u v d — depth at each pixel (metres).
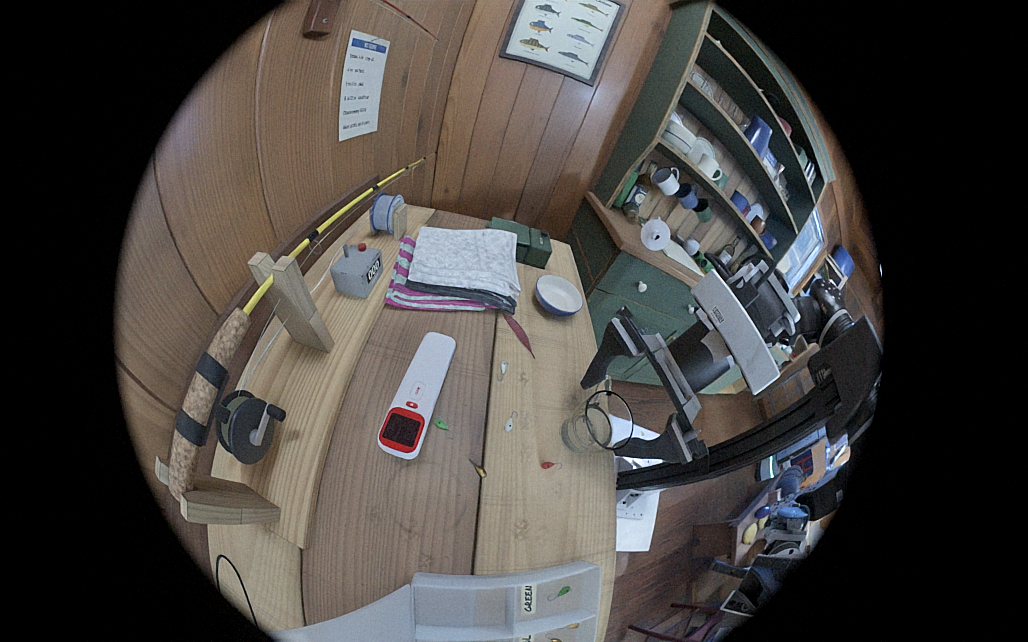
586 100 0.584
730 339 0.100
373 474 0.169
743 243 0.863
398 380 0.237
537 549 0.157
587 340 0.351
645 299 0.763
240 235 0.140
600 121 0.645
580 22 0.290
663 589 0.474
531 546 0.158
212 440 0.092
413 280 0.287
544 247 0.403
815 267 0.632
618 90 0.514
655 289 0.720
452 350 0.255
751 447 0.201
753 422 1.525
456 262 0.312
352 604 0.068
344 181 0.325
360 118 0.267
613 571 0.139
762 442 0.181
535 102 0.625
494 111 0.668
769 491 0.518
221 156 0.062
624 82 0.477
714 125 0.406
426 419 0.183
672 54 0.236
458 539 0.152
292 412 0.161
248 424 0.096
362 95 0.230
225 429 0.075
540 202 0.984
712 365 0.133
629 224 0.750
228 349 0.081
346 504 0.141
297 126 0.149
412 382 0.206
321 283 0.264
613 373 1.225
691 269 0.711
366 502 0.150
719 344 0.124
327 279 0.271
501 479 0.200
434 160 0.822
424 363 0.228
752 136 0.305
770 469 0.861
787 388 1.304
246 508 0.057
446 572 0.126
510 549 0.153
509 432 0.234
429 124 0.598
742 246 0.881
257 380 0.159
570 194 0.934
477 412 0.240
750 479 1.014
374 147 0.370
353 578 0.092
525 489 0.198
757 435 0.200
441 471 0.191
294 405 0.166
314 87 0.128
